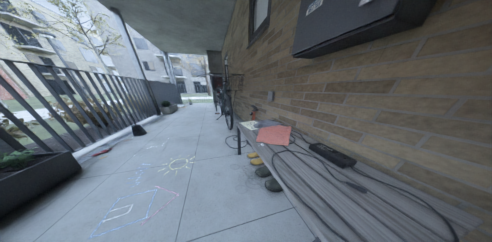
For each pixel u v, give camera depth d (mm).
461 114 263
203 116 2627
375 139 411
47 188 702
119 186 738
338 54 488
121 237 483
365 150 443
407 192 310
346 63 465
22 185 613
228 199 647
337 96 515
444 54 272
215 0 1674
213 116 2622
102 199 651
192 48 3636
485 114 239
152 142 1349
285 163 449
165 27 2397
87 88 1242
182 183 759
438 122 291
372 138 419
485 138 242
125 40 2016
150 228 514
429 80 295
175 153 1115
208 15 2014
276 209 592
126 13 1951
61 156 777
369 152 432
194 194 679
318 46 447
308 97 669
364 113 431
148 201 638
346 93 479
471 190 263
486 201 250
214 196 666
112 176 823
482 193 252
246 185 741
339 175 375
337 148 547
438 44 277
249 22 1366
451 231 226
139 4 1746
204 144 1294
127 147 1235
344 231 228
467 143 260
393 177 366
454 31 258
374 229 231
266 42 1034
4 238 482
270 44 976
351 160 405
